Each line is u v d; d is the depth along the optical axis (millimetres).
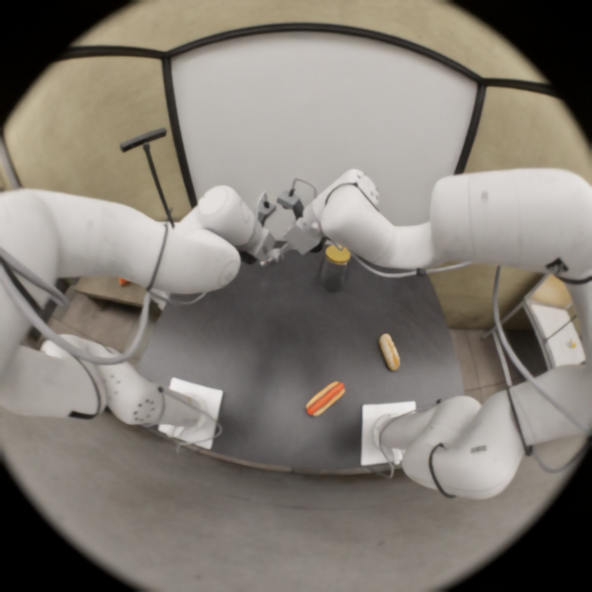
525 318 1275
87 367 161
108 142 540
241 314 689
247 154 625
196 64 301
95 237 113
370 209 230
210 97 425
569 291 63
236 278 800
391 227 255
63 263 90
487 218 86
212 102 443
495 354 1343
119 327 1566
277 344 619
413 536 162
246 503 423
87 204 101
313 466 384
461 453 110
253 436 437
